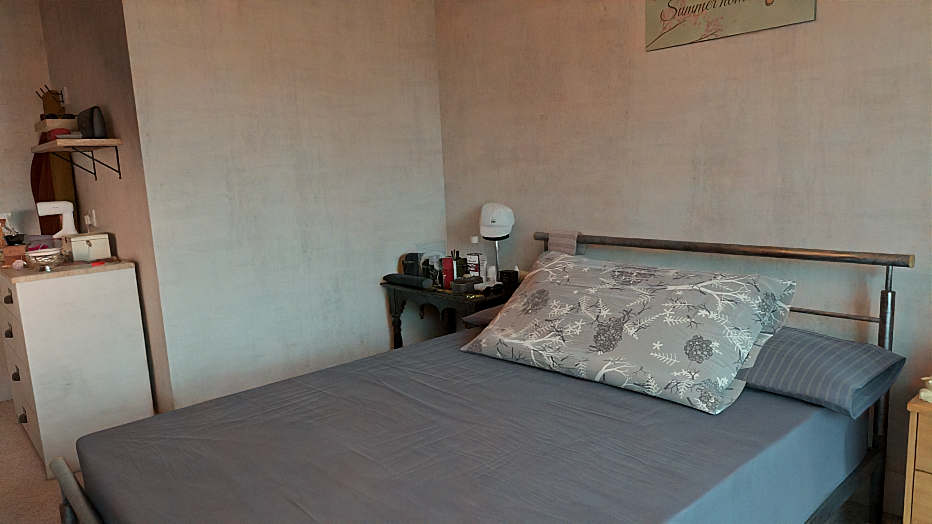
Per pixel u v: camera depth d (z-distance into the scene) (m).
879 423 1.992
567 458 1.466
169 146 2.622
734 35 2.279
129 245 2.895
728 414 1.666
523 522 1.214
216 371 2.833
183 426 1.766
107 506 1.380
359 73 3.179
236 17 2.756
